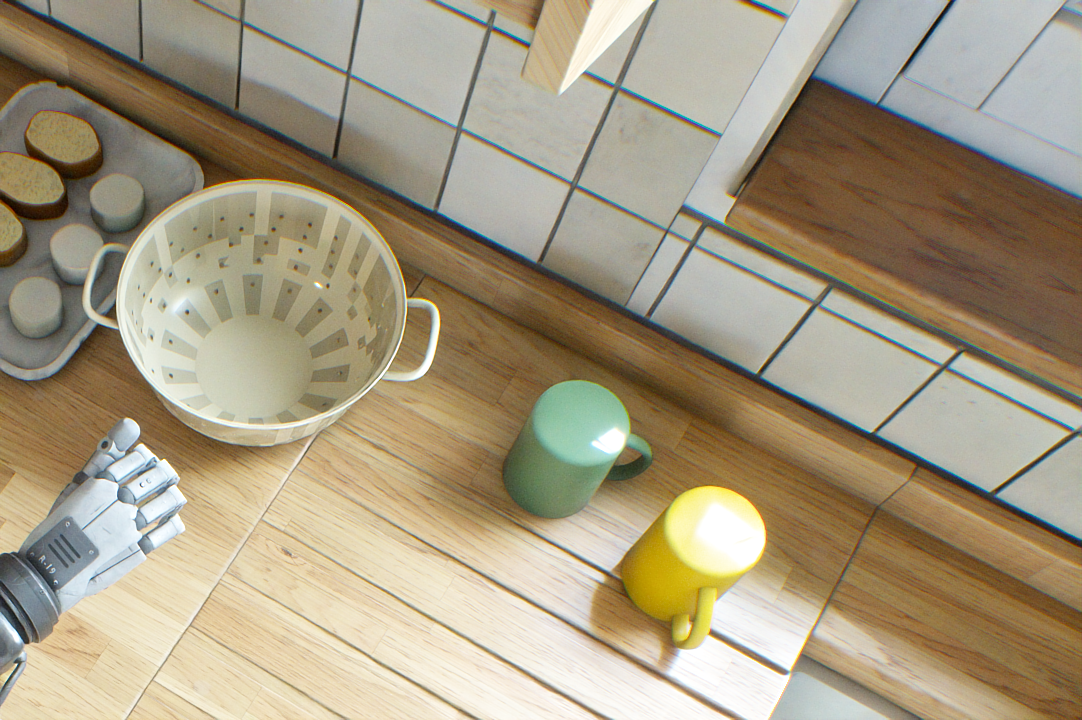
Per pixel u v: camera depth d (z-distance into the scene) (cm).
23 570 82.6
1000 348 87.6
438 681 104.2
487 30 93.2
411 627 105.6
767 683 103.7
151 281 108.6
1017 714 102.6
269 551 107.9
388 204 112.5
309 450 110.8
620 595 106.2
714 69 84.9
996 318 87.0
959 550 107.0
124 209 115.4
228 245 111.3
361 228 105.2
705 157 91.1
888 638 104.7
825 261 89.8
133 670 104.8
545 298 109.7
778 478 109.3
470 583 106.8
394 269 103.6
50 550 83.6
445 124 102.6
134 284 105.7
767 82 84.8
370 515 109.0
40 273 116.4
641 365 110.0
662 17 83.9
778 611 105.6
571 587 106.5
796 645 104.6
